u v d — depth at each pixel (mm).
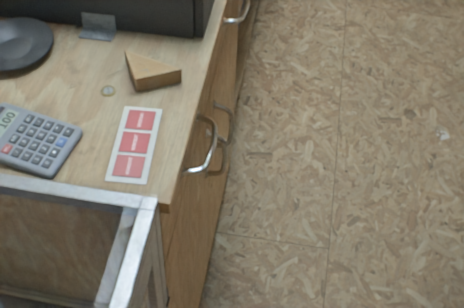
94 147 974
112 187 927
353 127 2251
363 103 2329
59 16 1144
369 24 2627
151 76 1038
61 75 1073
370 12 2680
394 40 2567
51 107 1025
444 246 1944
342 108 2309
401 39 2573
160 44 1130
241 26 2433
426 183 2101
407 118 2288
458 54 2529
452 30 2627
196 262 1497
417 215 2017
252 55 2476
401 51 2525
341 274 1874
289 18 2632
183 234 1211
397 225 1990
